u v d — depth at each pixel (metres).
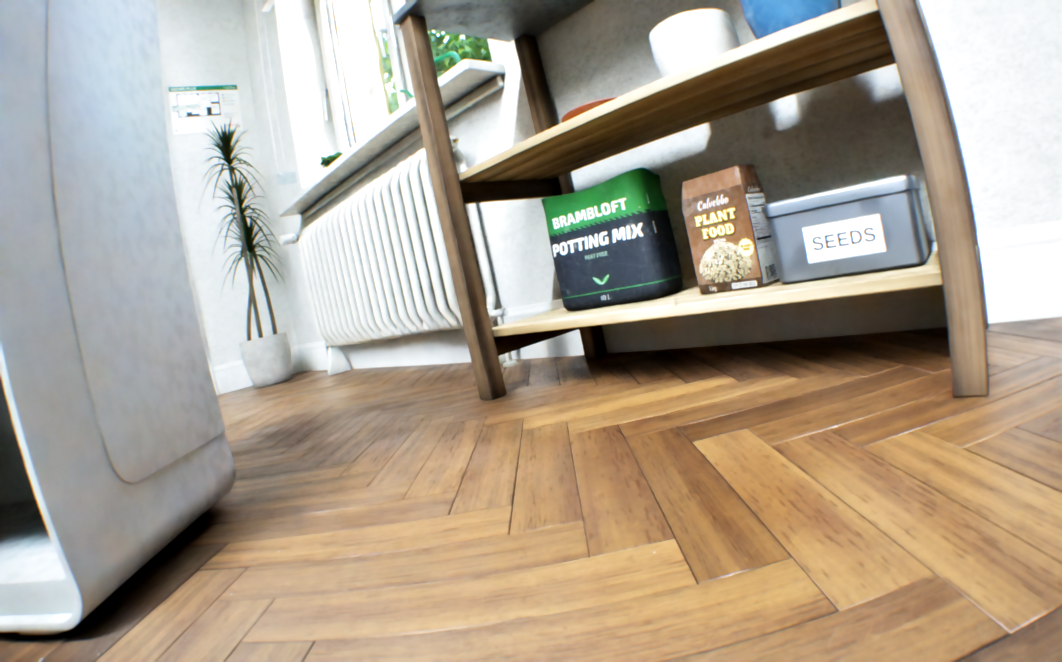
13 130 0.363
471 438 0.847
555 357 1.503
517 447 0.748
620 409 0.825
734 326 1.098
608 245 1.009
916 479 0.375
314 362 2.849
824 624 0.256
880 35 0.578
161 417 0.555
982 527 0.280
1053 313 0.644
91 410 0.436
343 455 0.896
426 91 1.053
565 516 0.495
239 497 0.748
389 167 1.927
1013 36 0.598
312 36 2.605
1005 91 0.634
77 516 0.377
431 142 1.068
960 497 0.323
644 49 1.105
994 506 0.295
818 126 0.887
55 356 0.398
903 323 0.842
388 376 1.888
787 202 0.700
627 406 0.832
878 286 0.580
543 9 1.145
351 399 1.527
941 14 0.672
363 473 0.768
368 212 1.814
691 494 0.476
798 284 0.704
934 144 0.463
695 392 0.818
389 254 1.777
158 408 0.553
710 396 0.774
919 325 0.821
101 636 0.365
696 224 0.846
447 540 0.493
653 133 1.008
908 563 0.279
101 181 0.503
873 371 0.677
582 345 1.361
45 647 0.342
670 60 0.811
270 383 2.535
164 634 0.369
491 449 0.764
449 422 0.990
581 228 1.042
